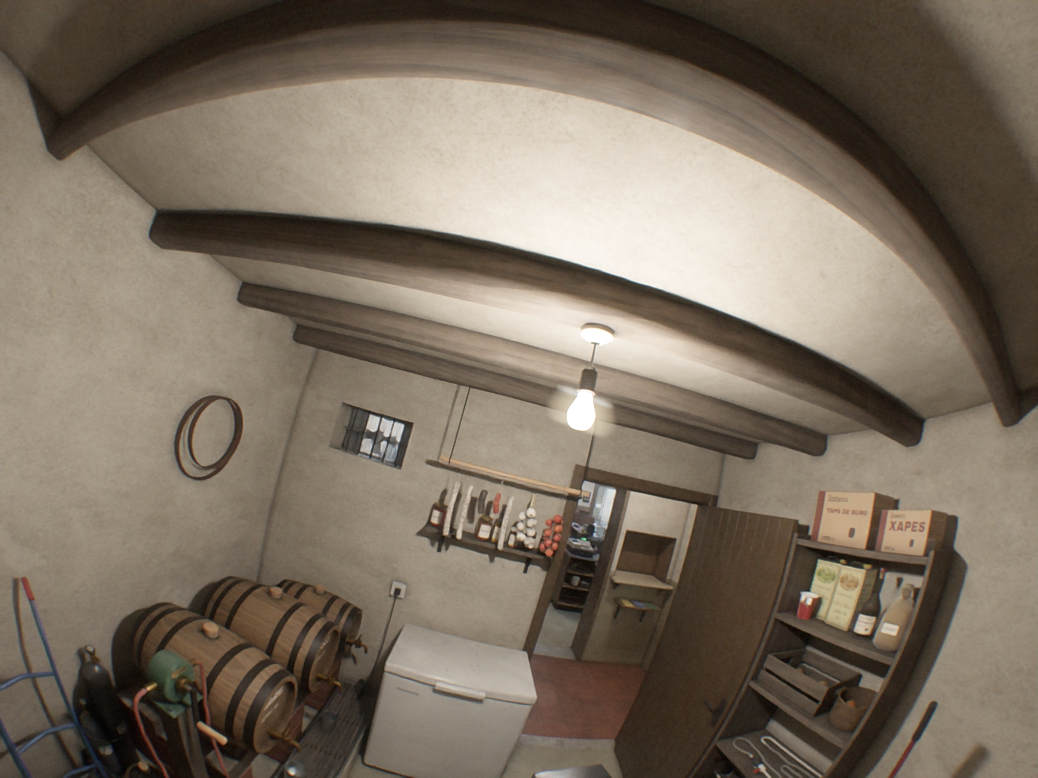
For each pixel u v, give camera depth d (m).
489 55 0.247
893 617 0.416
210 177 0.618
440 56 0.254
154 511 1.045
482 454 2.096
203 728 0.485
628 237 0.582
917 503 0.604
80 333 0.622
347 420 2.310
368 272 0.792
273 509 2.017
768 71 0.177
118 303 0.753
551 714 2.102
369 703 1.614
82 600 0.579
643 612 3.199
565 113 0.373
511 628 1.889
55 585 0.459
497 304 0.800
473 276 0.739
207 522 1.404
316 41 0.232
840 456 1.112
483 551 1.985
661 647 1.828
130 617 0.827
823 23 0.090
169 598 1.103
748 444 1.768
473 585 1.944
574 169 0.467
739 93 0.199
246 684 0.750
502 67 0.258
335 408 2.146
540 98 0.359
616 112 0.347
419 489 2.055
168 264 0.924
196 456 1.291
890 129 0.140
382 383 2.177
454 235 0.732
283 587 1.672
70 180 0.394
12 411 0.368
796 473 1.384
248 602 1.223
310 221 0.773
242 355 1.495
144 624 0.738
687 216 0.479
